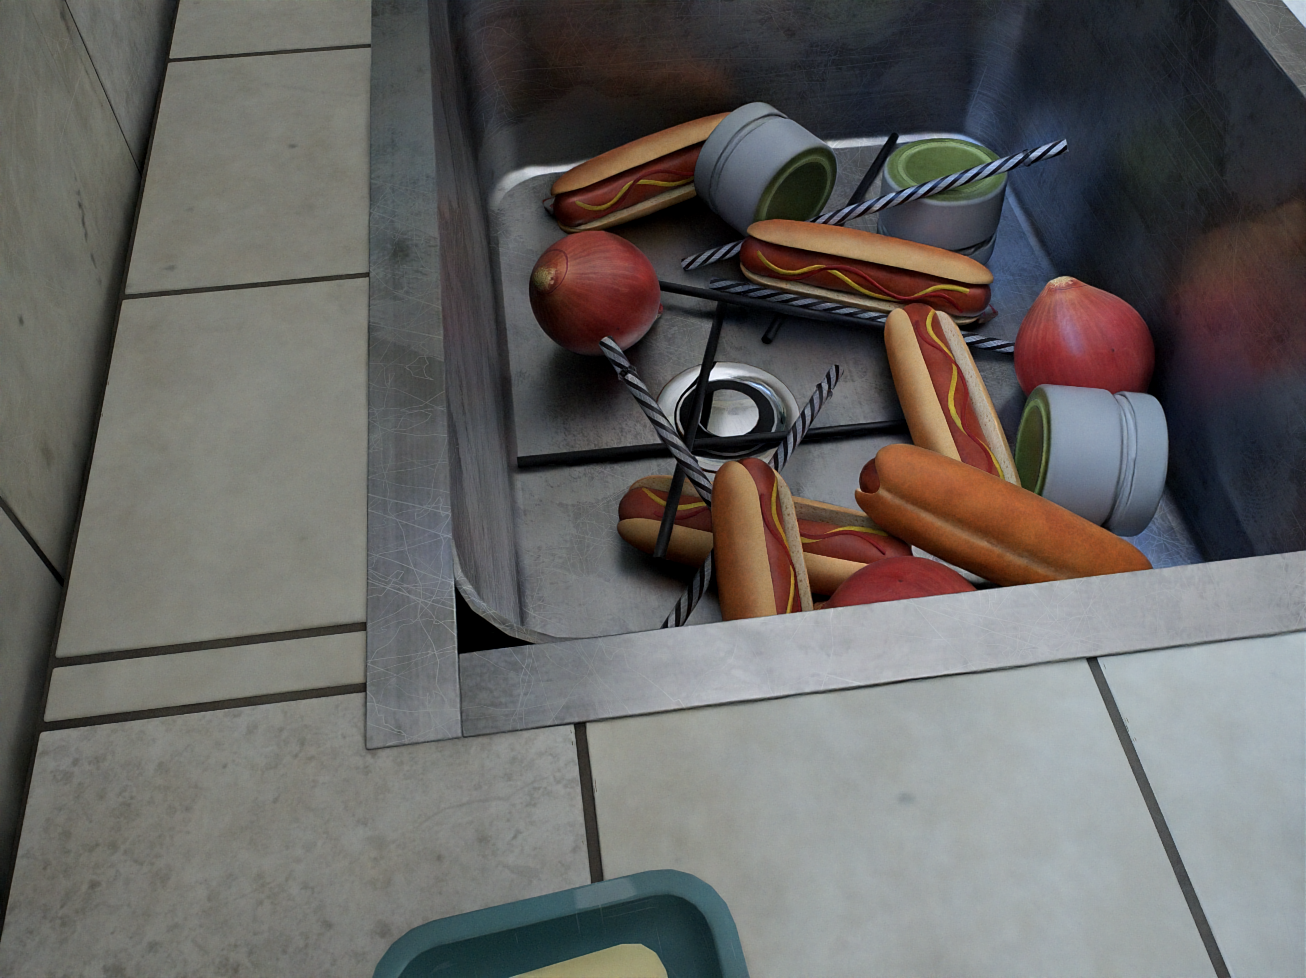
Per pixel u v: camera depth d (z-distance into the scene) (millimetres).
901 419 636
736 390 655
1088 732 315
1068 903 288
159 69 517
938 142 702
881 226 737
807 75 750
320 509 359
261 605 338
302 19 523
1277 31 518
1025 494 541
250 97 487
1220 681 325
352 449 373
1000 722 317
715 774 307
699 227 740
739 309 695
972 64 756
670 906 275
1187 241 579
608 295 616
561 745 312
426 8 525
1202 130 559
